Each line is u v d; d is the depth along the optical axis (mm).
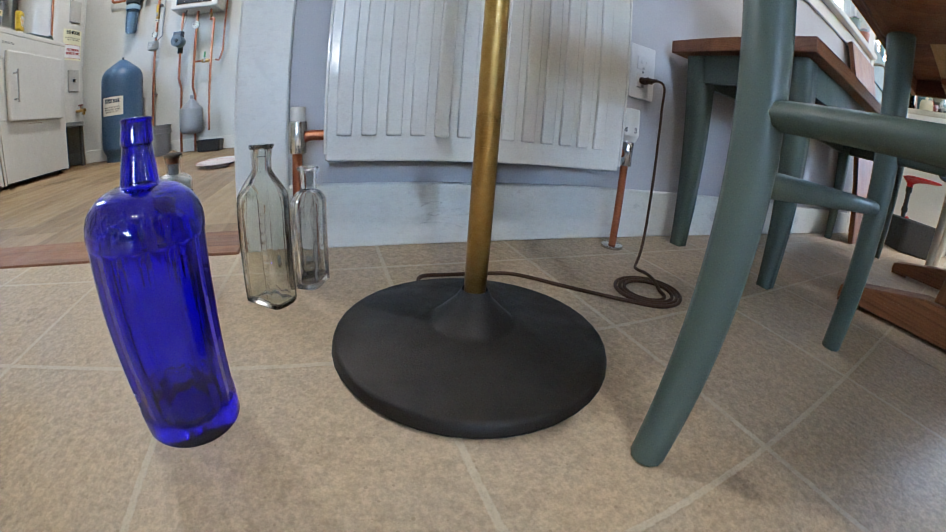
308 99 543
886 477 170
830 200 222
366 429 262
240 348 334
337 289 480
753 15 148
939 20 171
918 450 184
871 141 104
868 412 248
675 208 788
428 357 319
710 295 195
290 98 533
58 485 136
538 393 290
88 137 2160
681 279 598
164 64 2254
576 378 311
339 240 624
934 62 574
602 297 513
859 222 1119
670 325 443
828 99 481
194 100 2360
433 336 345
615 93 601
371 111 487
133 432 202
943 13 160
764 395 301
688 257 720
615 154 641
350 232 626
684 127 731
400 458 240
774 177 170
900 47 231
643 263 662
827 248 977
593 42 551
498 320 358
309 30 504
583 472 234
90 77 2001
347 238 627
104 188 1105
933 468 161
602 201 770
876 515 144
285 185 560
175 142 2503
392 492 211
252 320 385
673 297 516
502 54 292
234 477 197
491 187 329
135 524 138
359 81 473
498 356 325
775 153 162
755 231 177
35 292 342
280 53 488
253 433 238
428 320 370
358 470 225
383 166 620
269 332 368
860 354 355
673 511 194
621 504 205
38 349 245
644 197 805
